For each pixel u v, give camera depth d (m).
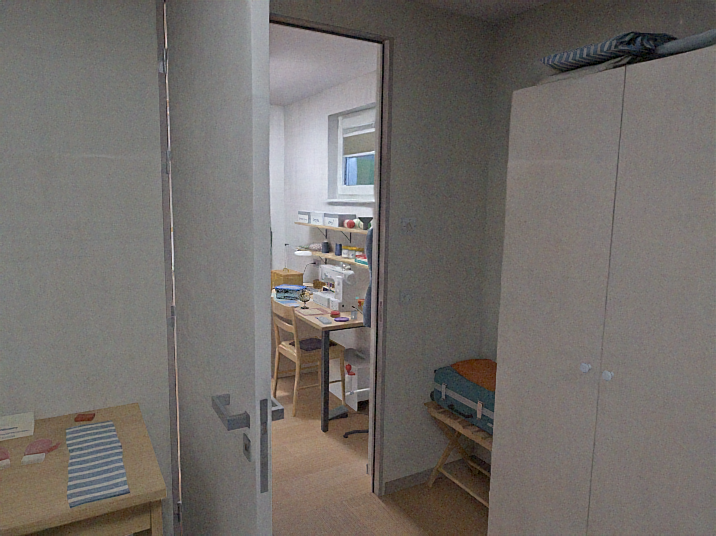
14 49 1.693
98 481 1.463
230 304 1.319
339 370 3.973
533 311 1.857
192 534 1.970
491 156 2.775
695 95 1.345
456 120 2.648
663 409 1.462
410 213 2.577
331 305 3.740
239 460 1.321
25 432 1.730
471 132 2.708
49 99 1.759
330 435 3.381
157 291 2.015
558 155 1.728
